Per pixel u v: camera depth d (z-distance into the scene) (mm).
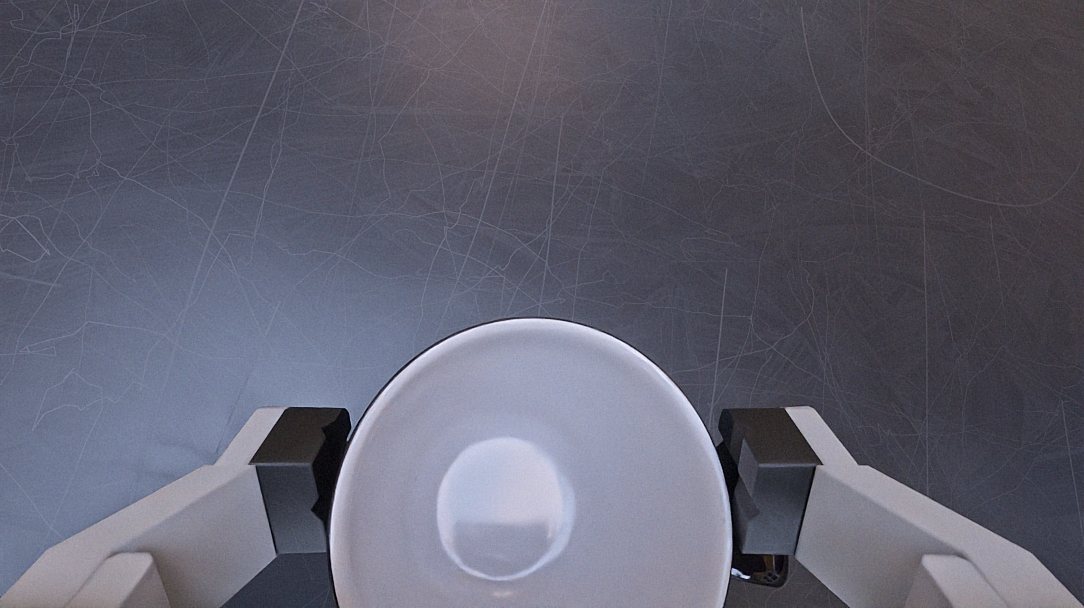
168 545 74
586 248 160
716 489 95
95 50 152
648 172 173
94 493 120
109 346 129
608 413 120
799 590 141
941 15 222
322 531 90
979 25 225
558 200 164
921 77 209
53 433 122
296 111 157
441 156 161
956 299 179
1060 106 218
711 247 168
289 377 135
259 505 86
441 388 113
